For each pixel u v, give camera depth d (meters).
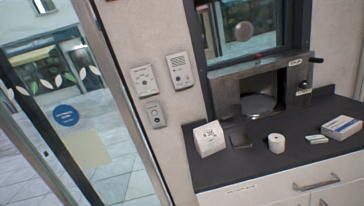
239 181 0.589
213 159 0.699
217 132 0.707
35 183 2.333
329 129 0.635
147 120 0.908
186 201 1.189
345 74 0.903
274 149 0.637
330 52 0.846
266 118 0.871
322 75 0.893
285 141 0.685
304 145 0.639
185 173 1.082
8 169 2.928
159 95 0.858
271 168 0.584
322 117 0.762
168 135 0.957
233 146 0.718
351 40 0.831
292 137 0.695
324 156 0.578
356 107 0.765
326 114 0.775
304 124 0.750
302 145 0.642
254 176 0.586
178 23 0.734
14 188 2.350
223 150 0.734
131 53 0.767
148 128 0.928
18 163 3.047
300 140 0.668
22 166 2.897
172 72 0.782
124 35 0.734
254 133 0.785
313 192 0.651
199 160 0.715
